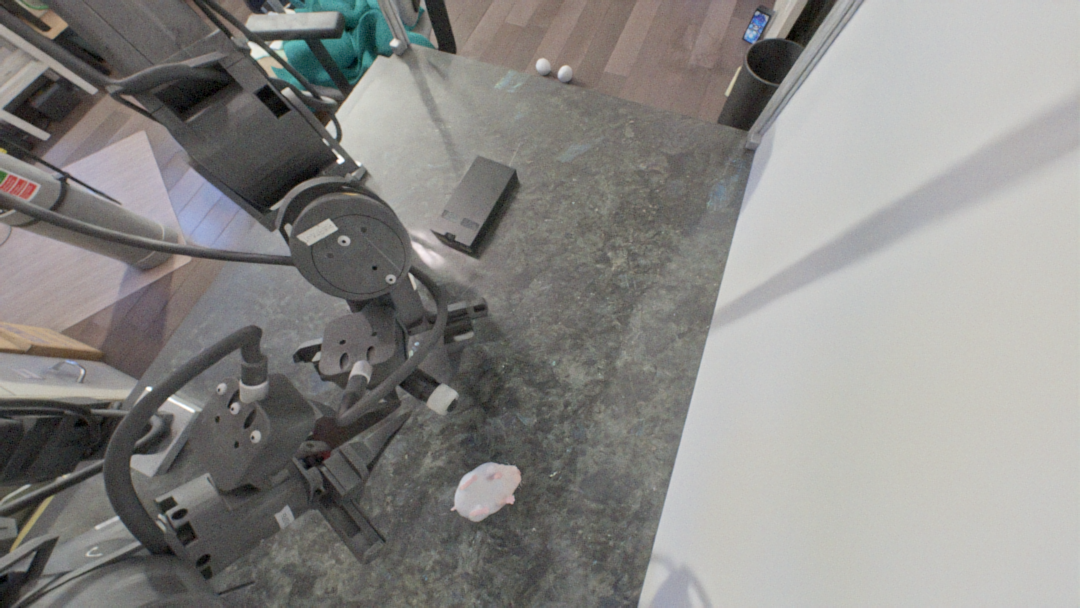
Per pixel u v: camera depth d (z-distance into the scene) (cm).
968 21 20.9
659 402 43.8
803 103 42.5
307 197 19.1
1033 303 12.8
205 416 16.9
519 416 43.9
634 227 51.9
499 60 163.4
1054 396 11.3
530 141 57.8
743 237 46.4
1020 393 12.2
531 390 44.9
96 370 114.9
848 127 30.1
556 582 38.2
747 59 126.0
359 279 19.2
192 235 138.7
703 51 160.5
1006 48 17.7
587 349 46.3
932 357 15.7
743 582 22.5
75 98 162.7
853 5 36.8
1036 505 10.8
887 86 26.6
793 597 18.4
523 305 48.6
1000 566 11.1
